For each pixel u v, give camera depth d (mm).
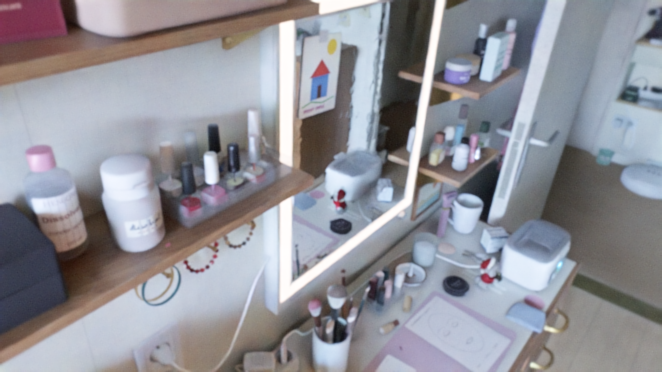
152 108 686
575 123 3800
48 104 578
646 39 3176
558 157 2260
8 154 565
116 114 648
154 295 821
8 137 559
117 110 647
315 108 907
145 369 858
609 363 2142
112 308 763
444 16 1246
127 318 794
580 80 1977
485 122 1476
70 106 598
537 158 1780
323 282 1268
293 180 770
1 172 567
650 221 3070
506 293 1364
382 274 1271
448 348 1190
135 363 843
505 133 1545
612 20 3405
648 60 3136
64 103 592
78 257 598
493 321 1272
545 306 1330
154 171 728
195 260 866
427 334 1223
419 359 1160
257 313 1082
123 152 677
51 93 576
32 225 524
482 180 2014
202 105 752
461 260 1473
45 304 519
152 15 480
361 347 1183
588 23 1662
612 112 3613
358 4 897
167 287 804
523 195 1810
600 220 3053
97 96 620
